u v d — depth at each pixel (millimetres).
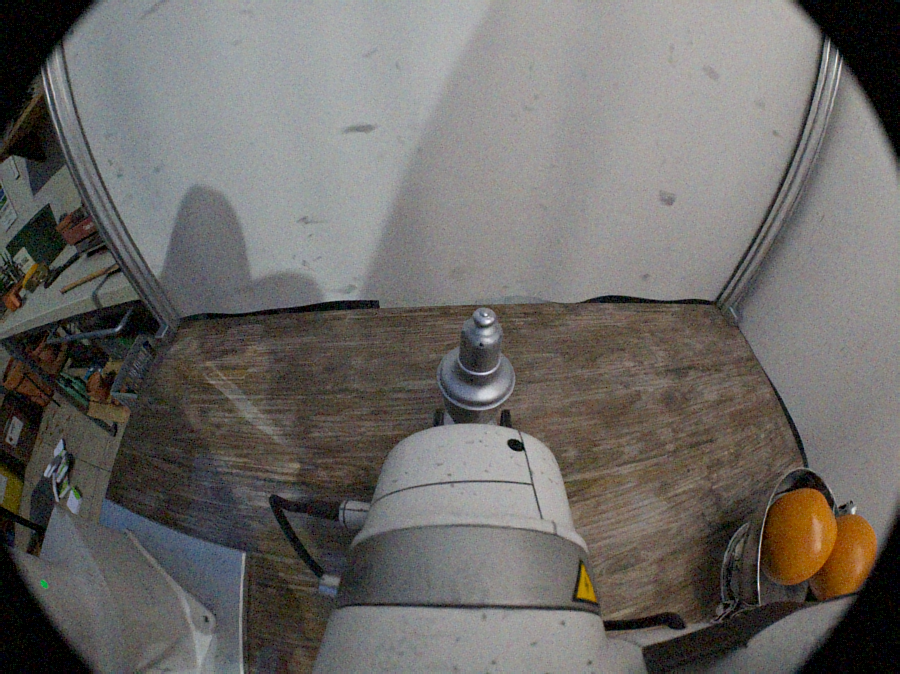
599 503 186
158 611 83
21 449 572
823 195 128
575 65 148
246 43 116
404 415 236
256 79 141
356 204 236
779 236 204
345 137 191
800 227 173
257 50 124
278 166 199
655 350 275
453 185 221
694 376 252
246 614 125
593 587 56
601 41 127
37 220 345
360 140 194
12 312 306
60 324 341
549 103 173
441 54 144
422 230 252
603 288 315
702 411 226
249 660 102
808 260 171
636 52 125
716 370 255
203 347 279
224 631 108
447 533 61
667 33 106
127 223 196
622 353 273
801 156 133
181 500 174
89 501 672
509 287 313
